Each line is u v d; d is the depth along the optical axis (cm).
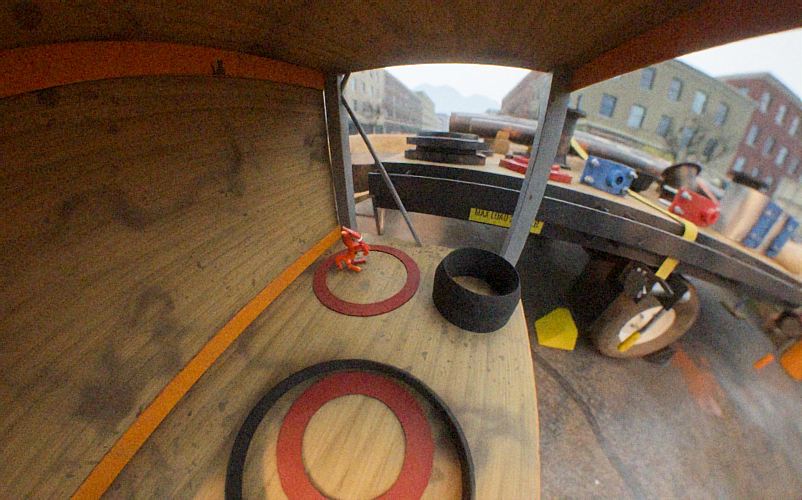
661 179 44.3
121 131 8.4
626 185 37.9
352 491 12.2
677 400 37.3
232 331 24.8
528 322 89.5
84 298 7.8
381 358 24.2
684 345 55.7
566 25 8.8
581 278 68.4
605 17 5.9
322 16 11.9
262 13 9.5
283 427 16.3
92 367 7.9
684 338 59.0
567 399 55.5
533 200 30.3
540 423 50.9
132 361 11.8
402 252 44.3
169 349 16.0
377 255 43.8
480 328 26.6
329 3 10.1
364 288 35.2
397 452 15.2
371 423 17.6
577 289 69.9
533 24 10.4
